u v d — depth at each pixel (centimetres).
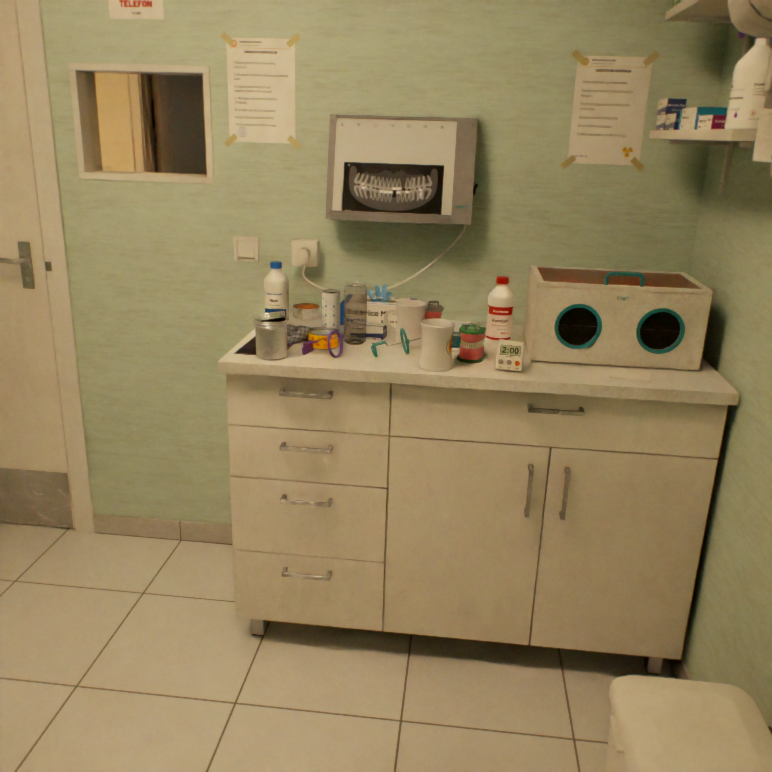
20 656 220.4
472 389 193.6
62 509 286.8
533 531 204.5
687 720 143.1
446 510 205.4
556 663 224.3
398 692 210.8
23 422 277.0
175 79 436.1
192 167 469.8
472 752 191.1
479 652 228.1
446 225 237.6
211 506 279.3
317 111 231.2
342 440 202.3
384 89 227.1
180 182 242.4
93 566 266.1
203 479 276.1
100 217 249.4
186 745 190.6
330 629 236.5
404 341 213.4
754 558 171.0
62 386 270.4
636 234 232.1
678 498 196.8
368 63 225.3
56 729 194.4
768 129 125.5
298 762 186.5
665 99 201.6
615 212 230.7
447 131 224.3
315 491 207.9
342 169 228.4
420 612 216.6
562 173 228.9
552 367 199.7
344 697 208.3
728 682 181.6
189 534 283.0
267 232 244.7
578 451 195.8
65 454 279.2
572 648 214.7
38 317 263.2
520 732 198.0
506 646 231.1
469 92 224.7
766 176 178.2
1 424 278.3
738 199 195.7
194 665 218.9
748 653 171.0
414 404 196.7
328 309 218.6
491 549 207.6
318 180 237.7
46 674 213.5
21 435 278.8
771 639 159.6
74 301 259.8
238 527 214.3
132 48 231.5
